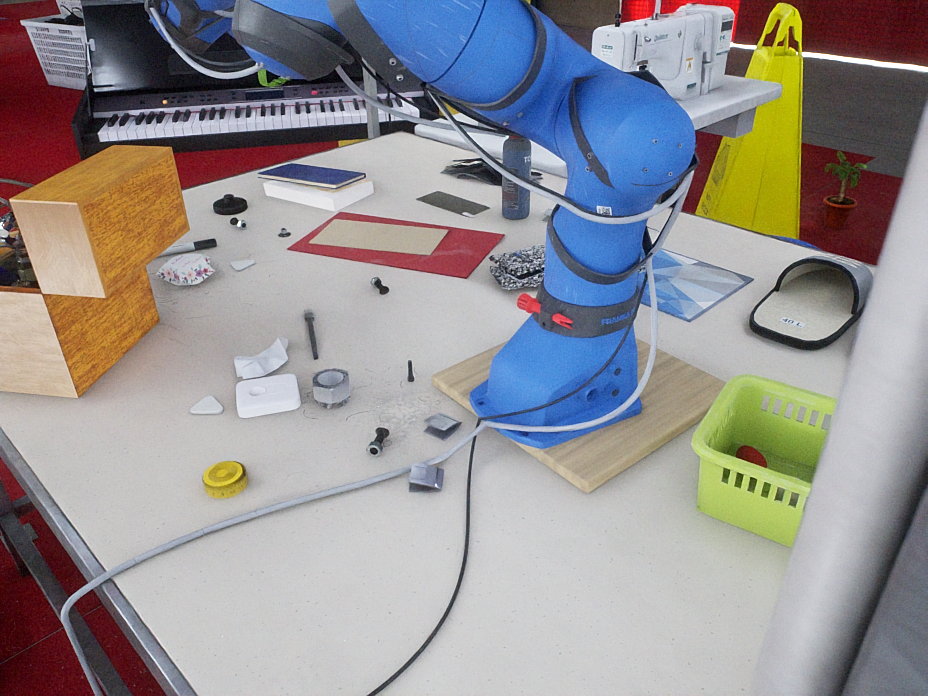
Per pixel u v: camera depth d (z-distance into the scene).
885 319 0.099
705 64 2.298
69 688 1.482
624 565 0.731
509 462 0.865
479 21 0.659
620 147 0.692
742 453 0.824
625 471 0.849
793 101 2.741
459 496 0.819
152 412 0.961
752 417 0.862
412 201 1.595
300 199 1.589
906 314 0.096
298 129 2.254
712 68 2.381
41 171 4.277
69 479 0.854
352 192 1.582
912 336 0.096
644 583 0.712
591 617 0.680
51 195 0.852
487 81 0.691
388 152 1.896
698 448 0.743
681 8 2.379
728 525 0.774
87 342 0.998
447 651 0.652
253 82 2.394
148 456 0.886
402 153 1.886
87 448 0.901
